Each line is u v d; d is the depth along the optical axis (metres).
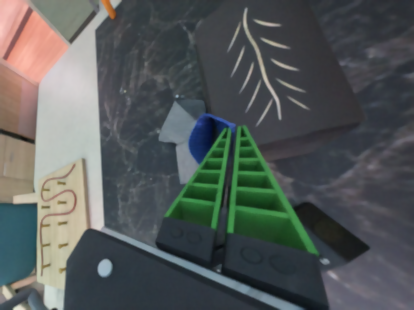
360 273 0.118
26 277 0.950
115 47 0.333
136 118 0.272
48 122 0.491
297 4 0.109
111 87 0.324
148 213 0.234
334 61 0.096
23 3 3.305
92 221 0.309
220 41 0.136
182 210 0.070
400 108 0.117
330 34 0.144
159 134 0.240
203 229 0.052
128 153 0.273
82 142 0.364
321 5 0.150
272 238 0.054
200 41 0.150
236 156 0.073
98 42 0.375
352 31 0.136
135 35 0.300
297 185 0.144
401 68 0.119
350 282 0.120
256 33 0.119
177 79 0.233
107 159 0.304
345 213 0.126
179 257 0.053
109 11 0.333
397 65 0.120
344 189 0.128
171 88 0.238
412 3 0.119
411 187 0.110
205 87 0.160
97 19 0.392
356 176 0.125
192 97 0.216
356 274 0.119
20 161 1.958
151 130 0.250
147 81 0.268
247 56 0.121
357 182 0.124
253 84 0.116
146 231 0.233
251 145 0.076
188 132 0.185
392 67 0.121
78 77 0.413
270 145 0.113
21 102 2.335
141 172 0.251
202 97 0.207
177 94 0.230
